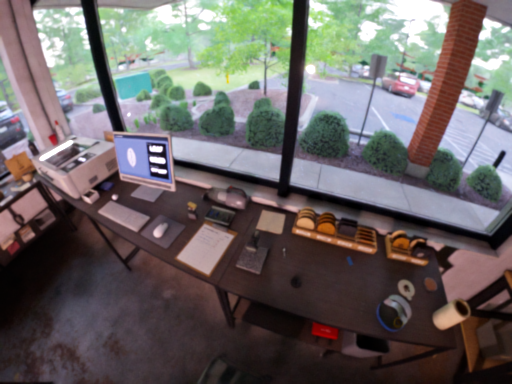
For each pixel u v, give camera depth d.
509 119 8.864
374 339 1.102
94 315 1.325
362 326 0.665
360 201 1.164
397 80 11.894
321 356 1.168
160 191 1.383
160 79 9.764
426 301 0.698
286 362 1.154
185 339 1.280
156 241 1.035
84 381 0.894
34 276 1.495
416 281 0.790
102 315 1.339
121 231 1.084
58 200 2.223
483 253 0.797
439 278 0.778
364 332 0.644
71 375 0.899
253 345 1.264
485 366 0.683
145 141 1.180
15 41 1.095
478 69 21.412
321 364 1.121
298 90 0.862
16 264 1.555
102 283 1.584
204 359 1.170
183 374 1.071
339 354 1.162
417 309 0.678
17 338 0.967
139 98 7.905
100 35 1.127
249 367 1.134
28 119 1.608
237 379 0.692
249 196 1.299
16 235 1.593
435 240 0.930
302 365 1.129
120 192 1.391
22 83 1.327
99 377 0.946
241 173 1.415
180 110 4.769
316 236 1.041
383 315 0.688
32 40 1.249
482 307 1.015
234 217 1.199
